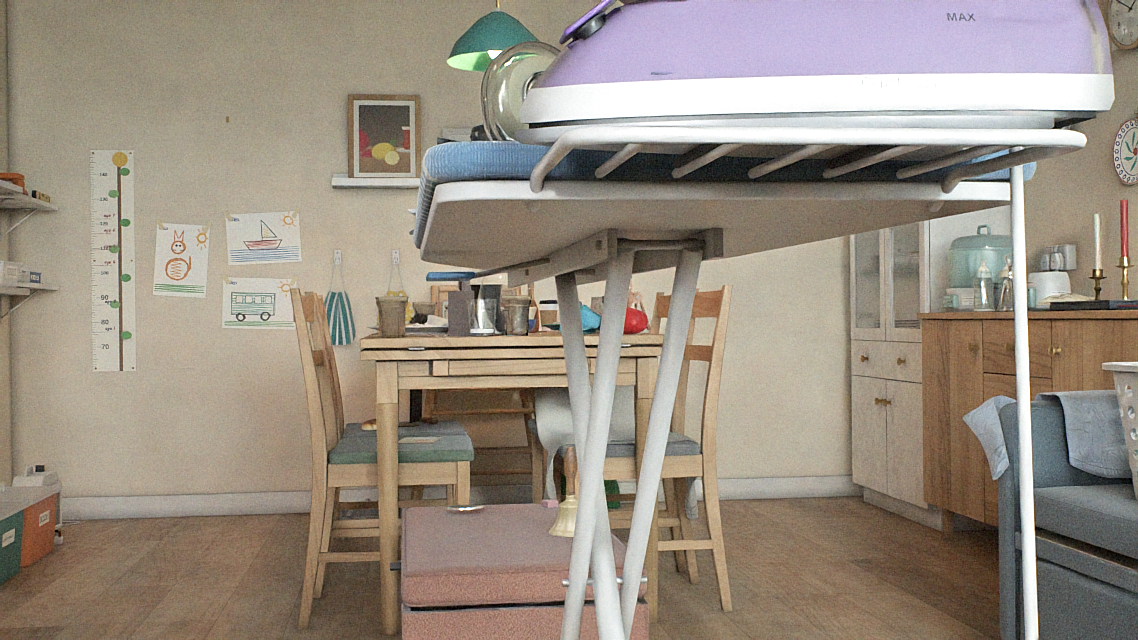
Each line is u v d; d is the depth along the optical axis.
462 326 3.316
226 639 3.150
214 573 3.979
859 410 5.263
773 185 0.747
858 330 5.264
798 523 4.808
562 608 2.022
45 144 5.086
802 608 3.413
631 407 3.704
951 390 4.214
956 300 4.285
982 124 0.609
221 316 5.176
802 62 0.615
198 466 5.163
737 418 5.458
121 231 5.124
